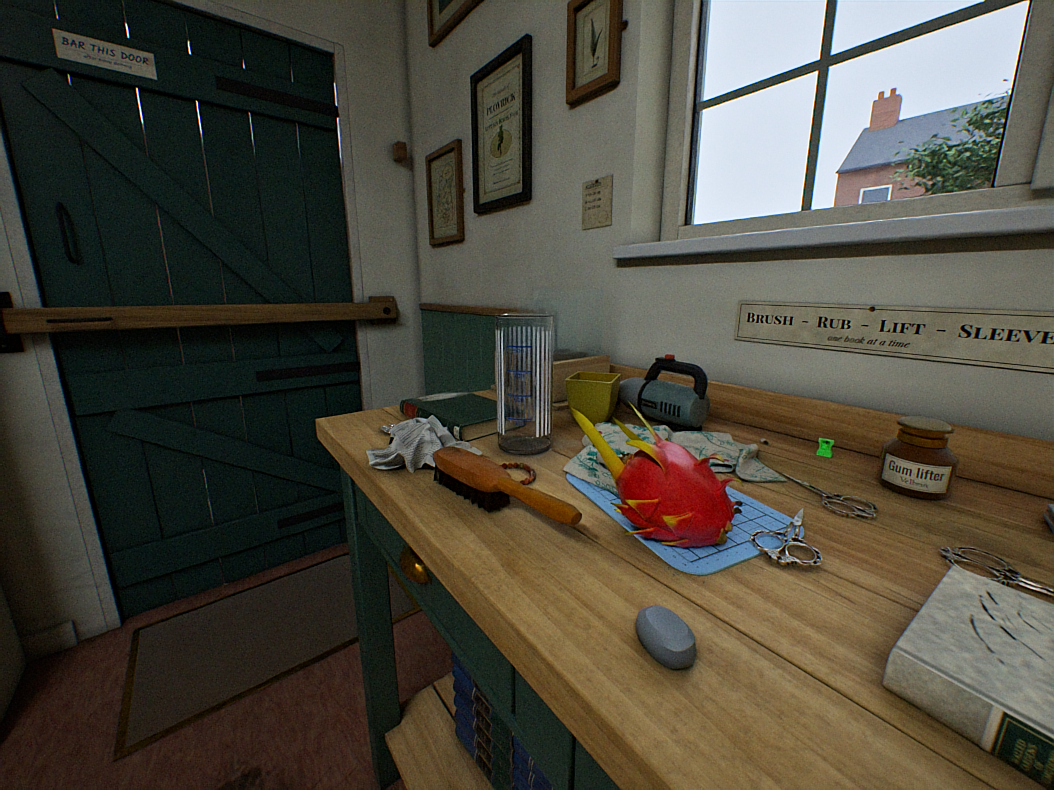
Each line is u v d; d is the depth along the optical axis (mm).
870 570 373
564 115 1078
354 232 1688
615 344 1048
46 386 1222
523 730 405
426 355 1909
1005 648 254
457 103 1457
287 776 988
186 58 1294
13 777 972
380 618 880
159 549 1460
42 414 1226
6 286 1142
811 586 353
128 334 1334
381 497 532
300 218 1581
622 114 942
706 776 213
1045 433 521
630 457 431
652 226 1015
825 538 422
